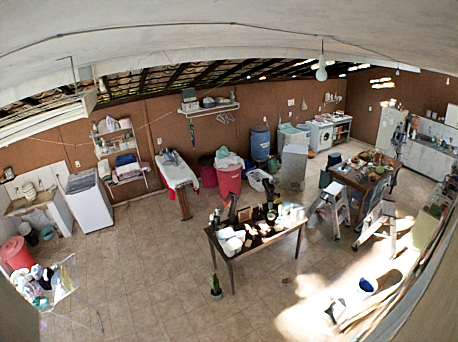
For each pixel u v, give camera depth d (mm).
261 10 446
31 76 903
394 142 3960
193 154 4693
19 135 677
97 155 3345
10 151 2582
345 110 6916
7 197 2674
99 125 3400
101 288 2437
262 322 2136
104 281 2552
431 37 440
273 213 2728
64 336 1663
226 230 2350
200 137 4625
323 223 3574
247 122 5106
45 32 273
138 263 2906
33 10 160
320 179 4421
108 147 3666
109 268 2769
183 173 3503
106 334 1852
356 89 6286
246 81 4734
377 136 5546
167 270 2824
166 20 476
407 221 3348
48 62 650
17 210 2543
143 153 4089
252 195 4424
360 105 6346
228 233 2307
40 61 556
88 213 3254
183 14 436
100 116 3385
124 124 3443
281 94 5306
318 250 3057
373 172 3487
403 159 5041
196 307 2326
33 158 2899
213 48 1725
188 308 2308
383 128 5304
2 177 2558
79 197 3079
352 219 3591
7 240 2201
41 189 3138
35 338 51
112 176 3591
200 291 2536
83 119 3231
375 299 2186
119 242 3267
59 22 255
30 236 2806
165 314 2213
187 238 3402
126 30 504
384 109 5113
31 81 1062
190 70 3341
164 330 2021
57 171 3238
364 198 3240
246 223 2585
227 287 2592
